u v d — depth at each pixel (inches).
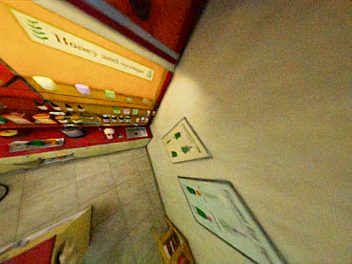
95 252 39.60
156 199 63.44
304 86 10.60
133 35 20.26
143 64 27.38
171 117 38.79
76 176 52.47
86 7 15.25
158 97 42.73
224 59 17.85
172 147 40.22
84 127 46.28
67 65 21.97
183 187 35.89
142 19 19.01
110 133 47.94
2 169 37.22
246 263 18.54
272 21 12.13
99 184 54.80
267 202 14.63
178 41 24.66
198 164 27.57
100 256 39.53
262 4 12.73
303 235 11.87
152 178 71.61
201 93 23.63
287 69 11.51
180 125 32.91
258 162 15.05
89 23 17.66
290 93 11.51
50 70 21.83
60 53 19.73
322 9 9.24
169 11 19.17
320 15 9.36
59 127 41.05
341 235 9.68
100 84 28.88
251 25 13.95
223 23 17.29
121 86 31.92
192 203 31.83
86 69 23.96
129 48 23.24
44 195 43.17
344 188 9.28
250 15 13.92
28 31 15.88
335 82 9.08
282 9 11.33
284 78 11.79
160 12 18.90
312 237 11.28
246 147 16.29
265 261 15.41
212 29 19.26
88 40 19.27
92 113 32.29
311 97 10.30
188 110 28.79
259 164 14.97
